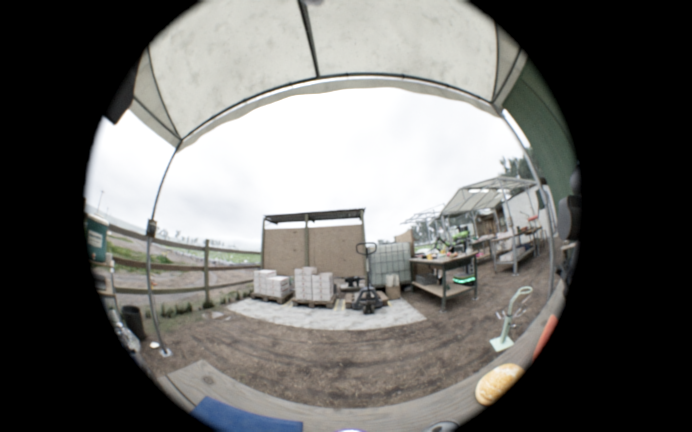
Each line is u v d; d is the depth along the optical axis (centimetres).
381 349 95.1
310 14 26.8
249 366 59.8
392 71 56.9
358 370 69.1
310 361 83.0
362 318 176.4
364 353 92.9
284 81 64.1
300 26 33.7
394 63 51.8
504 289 100.1
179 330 59.3
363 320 169.2
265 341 106.4
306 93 63.8
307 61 54.6
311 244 331.8
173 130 67.0
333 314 199.0
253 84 61.3
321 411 8.4
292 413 7.0
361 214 334.4
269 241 346.7
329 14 27.2
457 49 27.1
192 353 41.3
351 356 90.3
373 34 37.1
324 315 195.4
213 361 47.0
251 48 39.2
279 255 332.8
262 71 55.1
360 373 65.0
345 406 31.3
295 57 51.4
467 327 77.8
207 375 8.8
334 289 318.7
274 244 342.7
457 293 138.8
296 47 45.8
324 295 238.2
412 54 43.4
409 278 280.5
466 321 89.1
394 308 195.7
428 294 223.1
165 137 59.8
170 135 65.1
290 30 35.0
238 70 49.5
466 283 184.8
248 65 48.8
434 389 26.4
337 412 8.2
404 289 277.5
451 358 48.7
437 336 88.4
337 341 119.4
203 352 51.1
